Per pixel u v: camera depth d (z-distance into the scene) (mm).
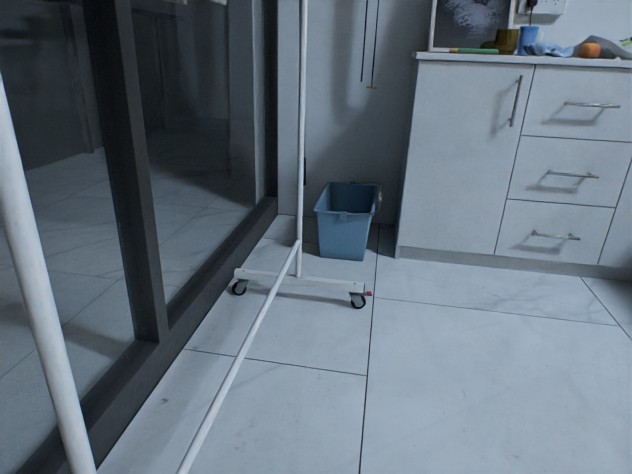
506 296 1539
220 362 1171
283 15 1864
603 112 1430
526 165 1538
